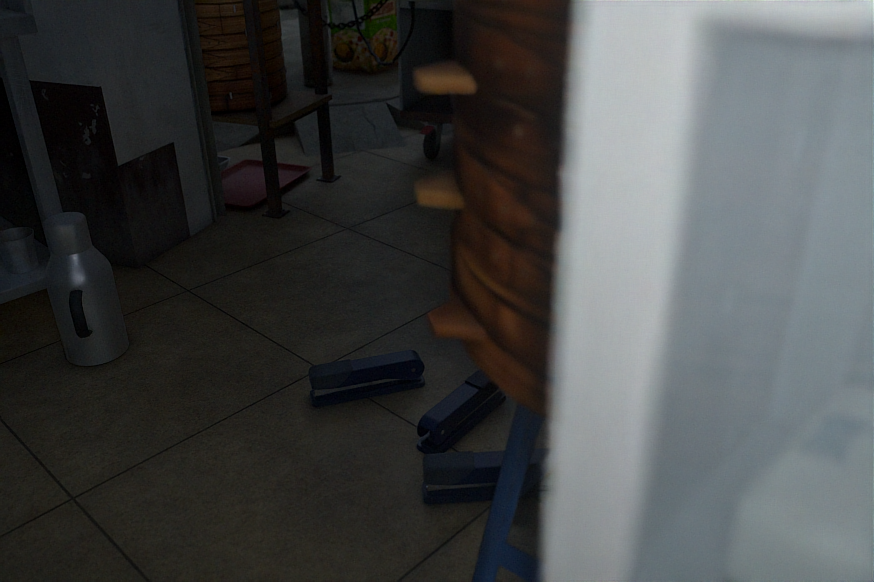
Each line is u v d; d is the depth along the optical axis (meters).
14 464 1.318
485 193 0.634
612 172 0.222
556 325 0.616
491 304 0.678
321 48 2.354
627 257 0.229
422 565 1.112
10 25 1.398
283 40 4.771
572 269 0.245
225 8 2.096
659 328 0.233
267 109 2.140
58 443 1.366
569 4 0.507
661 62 0.200
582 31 0.214
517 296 0.641
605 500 0.271
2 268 1.647
